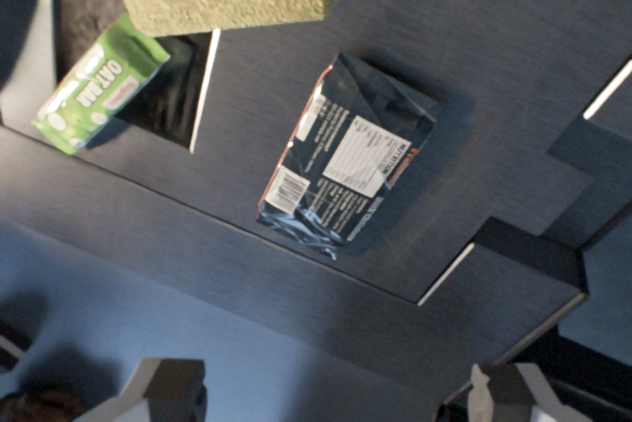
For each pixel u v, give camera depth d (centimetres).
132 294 51.3
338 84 28.4
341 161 31.7
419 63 27.6
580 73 26.0
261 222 37.7
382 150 30.4
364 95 28.5
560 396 56.2
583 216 36.4
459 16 25.6
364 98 28.5
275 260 41.2
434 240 35.8
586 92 26.6
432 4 25.5
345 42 27.8
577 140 32.7
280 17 25.2
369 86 28.4
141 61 30.1
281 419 62.0
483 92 27.9
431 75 27.9
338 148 31.1
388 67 28.2
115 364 62.7
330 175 32.6
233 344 53.1
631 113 26.7
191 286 46.3
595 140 32.4
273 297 44.6
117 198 40.7
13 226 48.3
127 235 43.6
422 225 35.2
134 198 40.2
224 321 50.7
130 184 39.3
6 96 36.3
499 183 31.5
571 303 36.6
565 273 36.5
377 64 28.2
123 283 50.4
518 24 25.2
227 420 65.9
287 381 55.6
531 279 36.1
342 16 26.9
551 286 36.1
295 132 31.5
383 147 30.3
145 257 45.1
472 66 27.1
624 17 23.9
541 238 38.2
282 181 34.0
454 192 32.7
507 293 37.6
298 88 30.4
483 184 31.8
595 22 24.3
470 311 39.8
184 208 39.7
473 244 35.3
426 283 38.9
